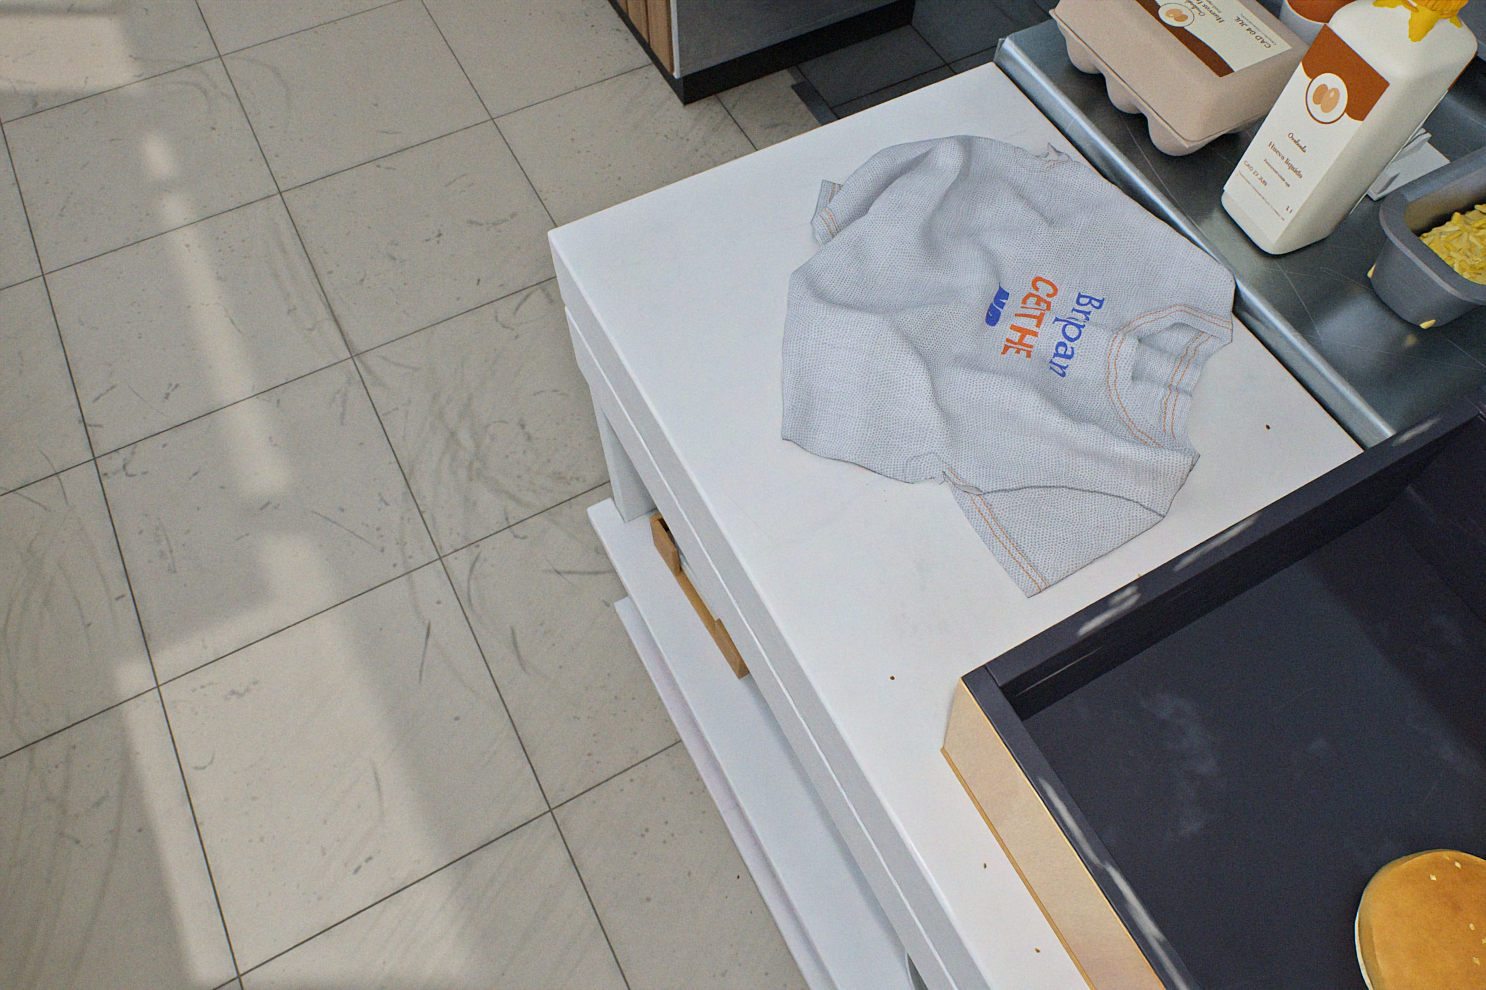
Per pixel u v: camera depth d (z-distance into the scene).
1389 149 0.647
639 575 1.103
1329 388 0.681
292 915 1.326
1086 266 0.738
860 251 0.719
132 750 1.423
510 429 1.686
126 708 1.451
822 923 0.940
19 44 2.107
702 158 1.992
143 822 1.377
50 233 1.867
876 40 2.168
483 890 1.345
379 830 1.379
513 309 1.805
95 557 1.561
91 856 1.355
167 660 1.486
